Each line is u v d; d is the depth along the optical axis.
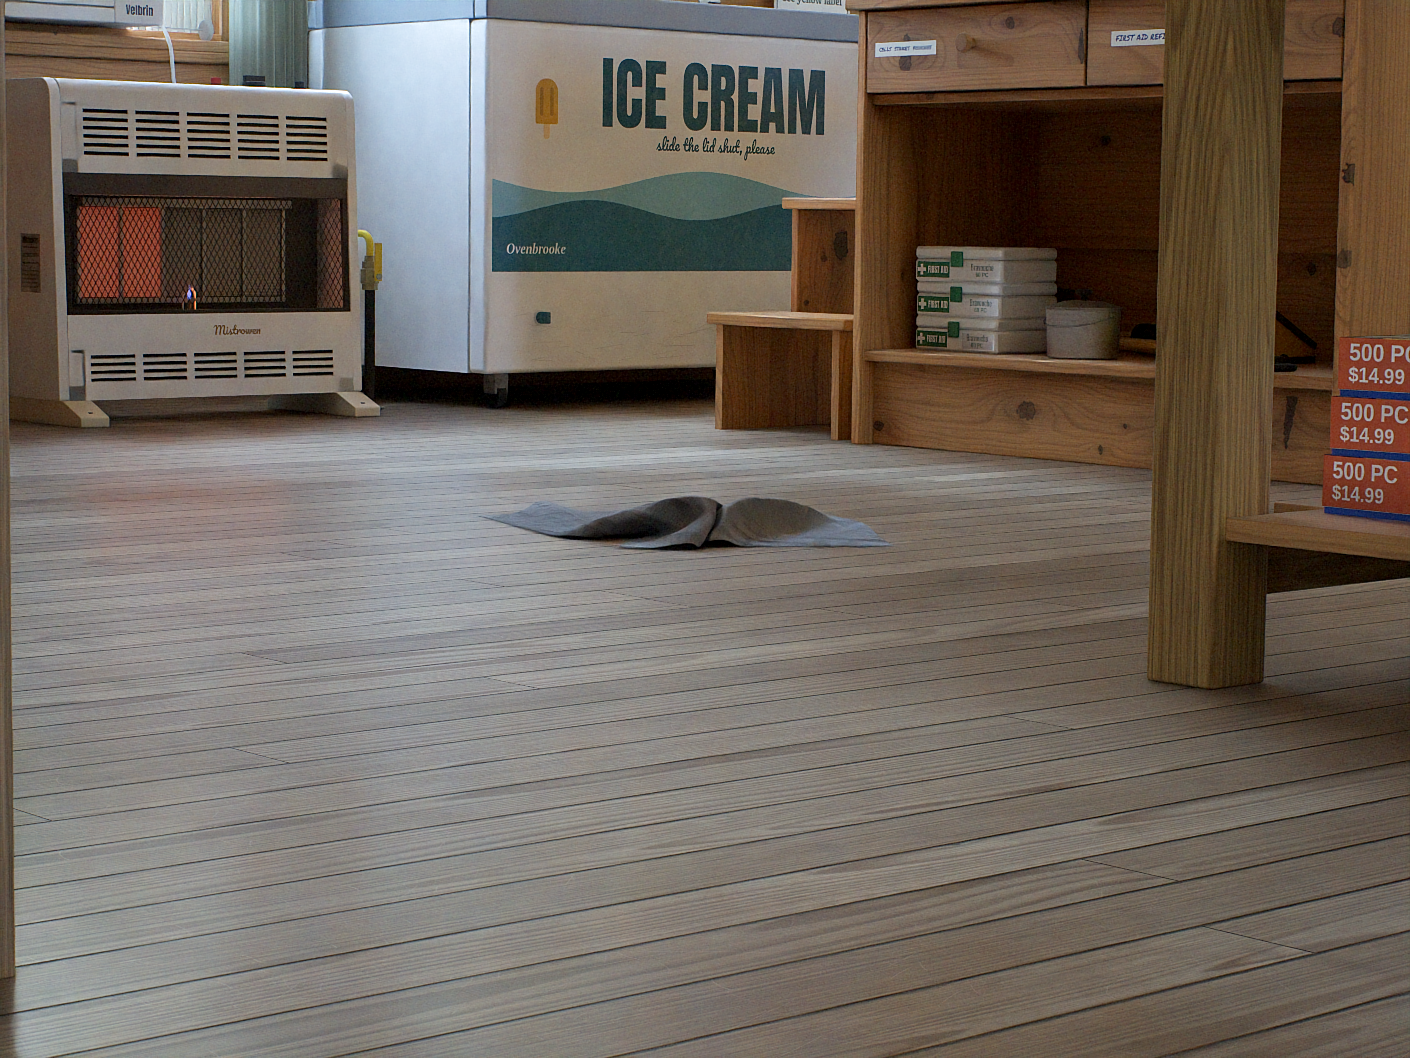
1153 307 5.453
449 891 1.794
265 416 5.923
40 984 1.566
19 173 5.659
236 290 5.844
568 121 6.263
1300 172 5.188
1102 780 2.178
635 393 6.856
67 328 5.600
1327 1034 1.503
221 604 3.087
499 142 6.150
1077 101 5.071
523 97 6.181
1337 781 2.187
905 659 2.765
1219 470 2.585
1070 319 5.096
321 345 5.972
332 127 5.970
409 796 2.084
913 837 1.969
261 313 5.877
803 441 5.450
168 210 5.851
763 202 6.642
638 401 6.562
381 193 6.417
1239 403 2.594
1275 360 4.906
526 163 6.200
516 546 3.663
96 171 5.627
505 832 1.967
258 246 5.873
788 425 5.838
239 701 2.478
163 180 5.724
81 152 5.605
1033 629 2.980
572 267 6.303
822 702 2.513
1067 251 5.602
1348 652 2.848
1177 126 2.594
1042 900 1.791
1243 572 2.618
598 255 6.346
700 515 3.711
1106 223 5.526
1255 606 2.633
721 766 2.214
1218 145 2.562
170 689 2.536
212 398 6.468
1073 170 5.579
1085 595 3.257
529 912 1.743
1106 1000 1.563
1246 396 2.600
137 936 1.672
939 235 5.485
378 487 4.425
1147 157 5.443
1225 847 1.950
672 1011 1.530
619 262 6.386
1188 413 2.603
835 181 6.780
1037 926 1.725
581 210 6.306
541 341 6.266
